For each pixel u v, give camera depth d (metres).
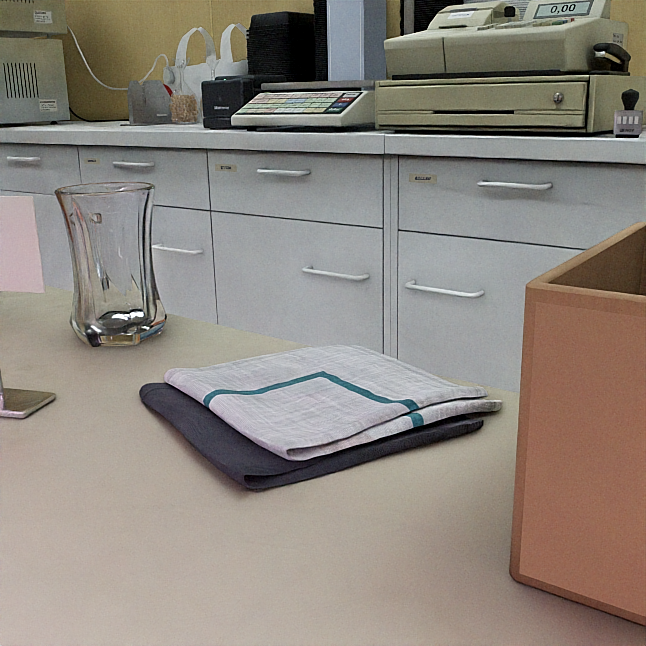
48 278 2.504
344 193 1.681
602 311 0.217
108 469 0.345
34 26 2.699
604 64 1.496
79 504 0.315
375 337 1.723
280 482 0.326
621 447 0.223
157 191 2.064
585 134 1.419
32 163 2.403
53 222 2.408
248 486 0.320
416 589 0.256
